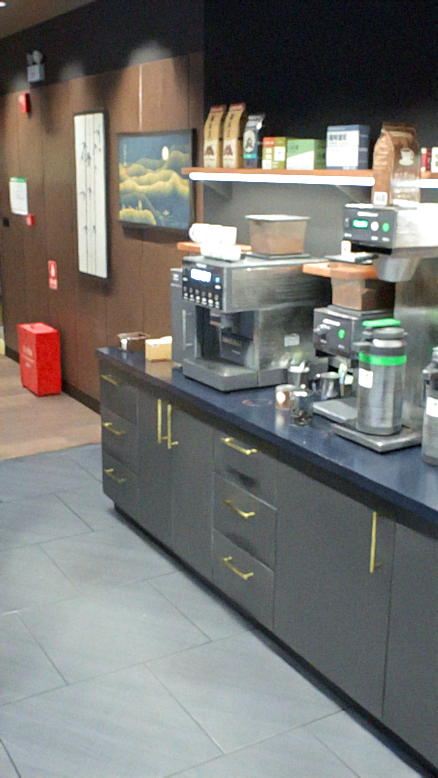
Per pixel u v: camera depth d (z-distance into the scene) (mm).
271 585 3209
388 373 2823
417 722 2571
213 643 3361
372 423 2875
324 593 2914
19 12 6052
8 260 7917
